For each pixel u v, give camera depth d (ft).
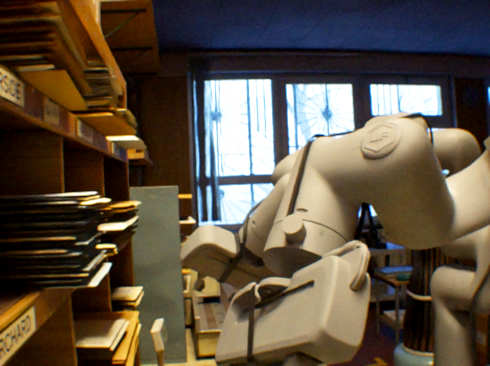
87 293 2.462
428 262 9.367
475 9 14.631
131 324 2.160
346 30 17.172
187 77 19.739
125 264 3.376
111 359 1.710
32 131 1.552
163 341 3.181
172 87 19.276
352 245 1.253
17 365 1.540
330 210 1.478
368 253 1.206
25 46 0.982
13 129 1.486
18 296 1.064
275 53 19.446
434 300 3.481
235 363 1.485
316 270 1.260
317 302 1.164
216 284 4.867
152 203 3.837
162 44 18.094
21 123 1.367
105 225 1.806
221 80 19.997
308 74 20.360
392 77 20.830
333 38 18.186
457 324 3.361
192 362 3.871
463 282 3.262
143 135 19.137
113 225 1.794
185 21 15.590
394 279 12.146
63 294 1.336
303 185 1.541
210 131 19.248
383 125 1.432
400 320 12.092
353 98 20.560
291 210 1.473
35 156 1.552
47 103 1.243
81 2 1.727
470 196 1.575
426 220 1.486
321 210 1.473
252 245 2.708
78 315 2.311
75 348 1.584
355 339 1.109
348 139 1.525
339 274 1.176
